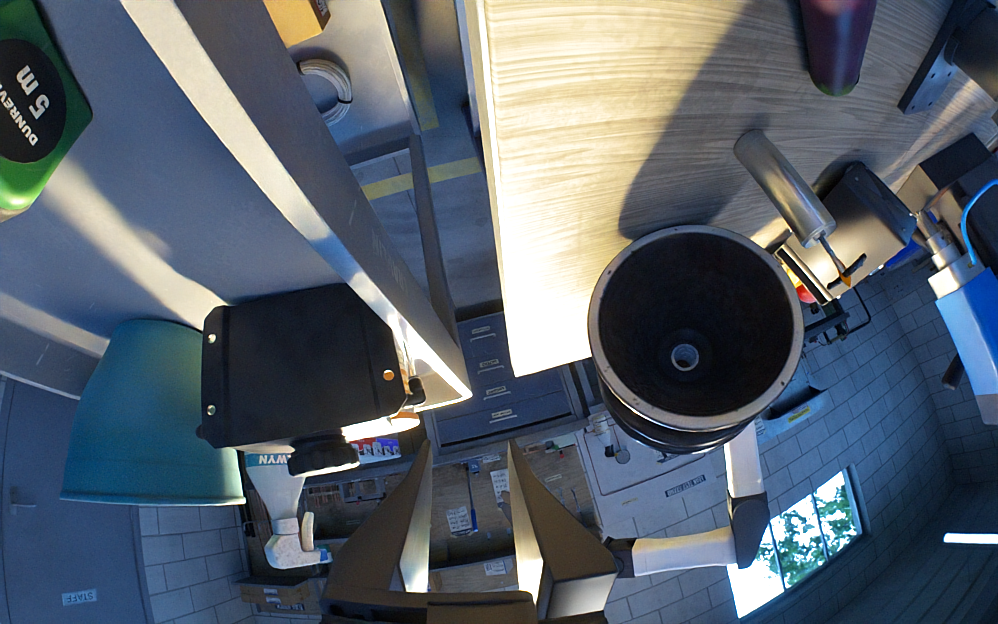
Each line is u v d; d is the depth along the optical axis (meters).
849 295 2.603
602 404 1.711
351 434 0.246
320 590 1.807
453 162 1.097
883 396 2.116
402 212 1.248
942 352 1.860
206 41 0.056
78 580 0.606
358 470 1.613
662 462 2.135
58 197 0.092
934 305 1.929
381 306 0.207
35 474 0.632
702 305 0.308
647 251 0.284
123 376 0.170
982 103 0.139
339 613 0.069
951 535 0.886
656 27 0.116
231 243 0.186
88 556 0.739
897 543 1.482
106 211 0.119
